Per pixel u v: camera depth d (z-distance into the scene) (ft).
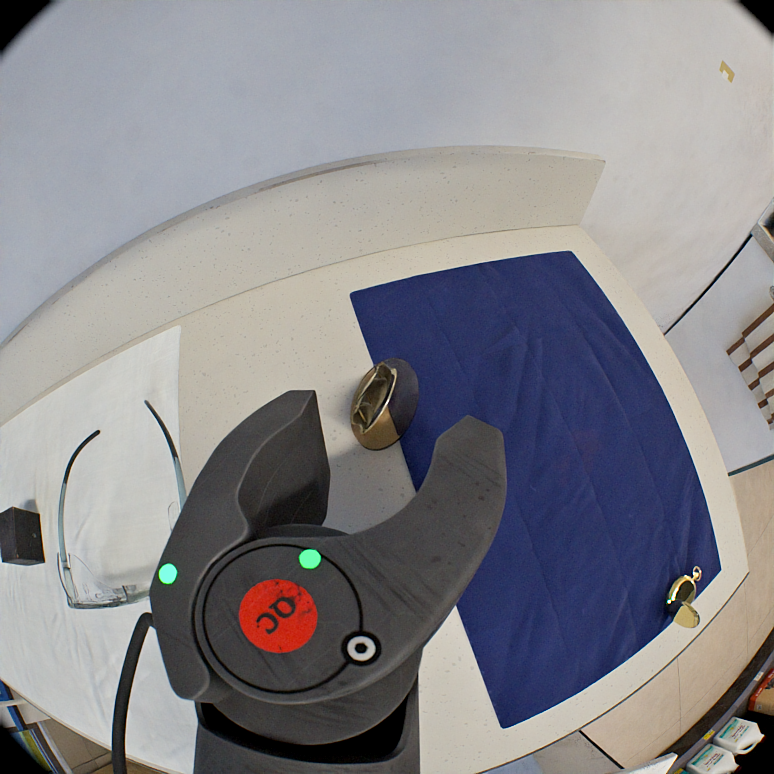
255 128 0.470
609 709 0.336
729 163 0.660
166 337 0.767
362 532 0.241
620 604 0.459
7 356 0.486
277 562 0.213
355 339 0.742
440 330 0.744
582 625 0.452
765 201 0.899
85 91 0.184
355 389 0.689
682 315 2.562
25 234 0.325
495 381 0.687
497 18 0.317
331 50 0.360
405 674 0.175
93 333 0.664
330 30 0.316
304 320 0.770
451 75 0.461
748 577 2.180
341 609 0.187
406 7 0.291
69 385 0.714
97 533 0.522
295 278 0.834
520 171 0.702
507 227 0.897
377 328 0.751
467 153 0.629
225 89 0.362
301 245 0.753
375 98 0.490
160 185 0.480
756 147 0.495
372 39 0.355
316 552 0.223
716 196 0.897
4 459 0.578
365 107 0.506
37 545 0.445
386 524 0.248
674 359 0.710
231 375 0.711
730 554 0.448
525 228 0.924
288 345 0.741
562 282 0.816
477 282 0.810
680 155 0.678
